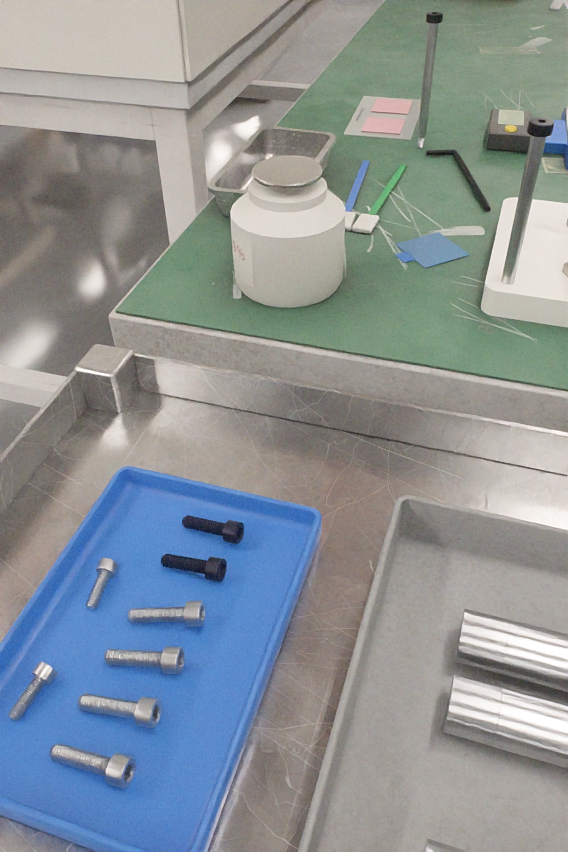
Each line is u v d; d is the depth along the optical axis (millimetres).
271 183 426
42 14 852
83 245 2172
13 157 2669
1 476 335
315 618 298
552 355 424
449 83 776
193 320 457
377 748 255
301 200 431
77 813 241
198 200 984
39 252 2146
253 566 314
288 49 3588
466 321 451
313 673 280
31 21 862
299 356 440
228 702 269
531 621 291
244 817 242
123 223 2270
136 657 275
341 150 650
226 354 457
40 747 258
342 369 436
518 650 261
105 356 388
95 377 381
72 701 270
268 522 332
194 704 268
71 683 275
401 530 318
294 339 440
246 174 603
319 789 220
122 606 300
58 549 326
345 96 752
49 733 261
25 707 264
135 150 2694
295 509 324
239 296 476
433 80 784
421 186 592
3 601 307
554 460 349
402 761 252
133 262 2093
